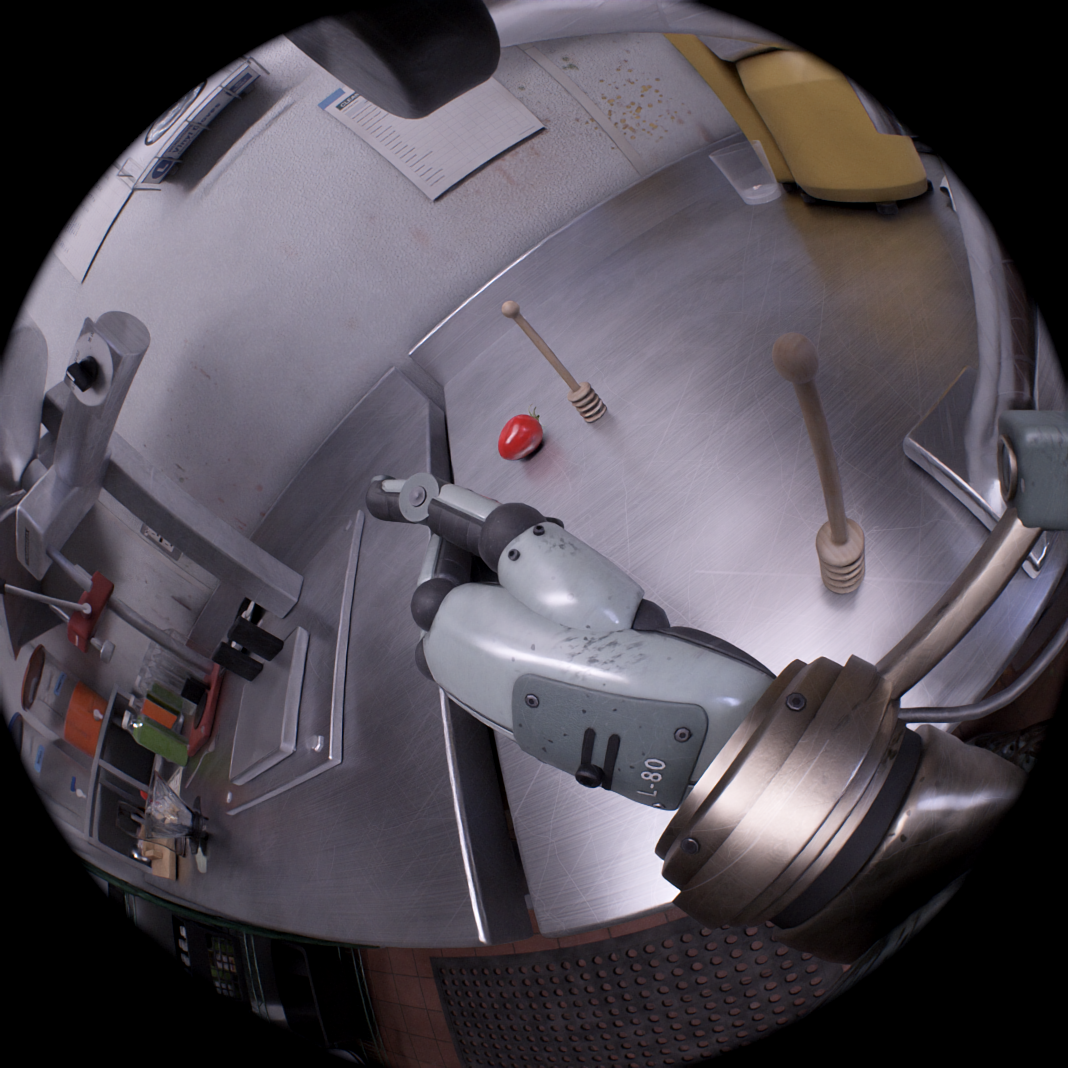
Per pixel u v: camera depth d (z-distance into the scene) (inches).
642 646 3.18
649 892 4.54
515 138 17.09
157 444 22.71
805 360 3.00
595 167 19.14
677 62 13.26
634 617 3.43
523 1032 20.60
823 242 10.06
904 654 2.06
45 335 12.49
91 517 23.36
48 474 8.08
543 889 5.49
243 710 16.03
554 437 13.41
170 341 18.96
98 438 9.31
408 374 25.56
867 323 7.36
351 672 13.39
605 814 5.87
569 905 5.05
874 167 6.93
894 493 5.42
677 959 21.84
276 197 16.03
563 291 22.63
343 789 10.16
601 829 5.73
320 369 23.82
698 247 15.54
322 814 10.06
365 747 10.65
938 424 4.76
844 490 6.21
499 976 28.11
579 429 12.76
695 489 8.62
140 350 8.79
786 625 5.83
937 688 3.51
